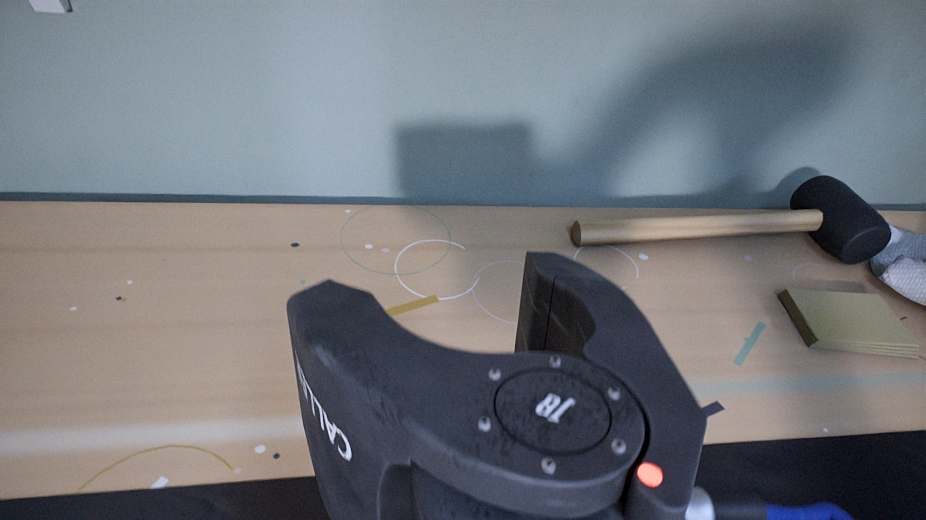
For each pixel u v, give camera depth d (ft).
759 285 1.781
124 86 1.595
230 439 1.186
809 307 1.658
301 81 1.656
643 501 0.353
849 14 1.746
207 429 1.197
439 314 1.525
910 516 1.234
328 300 0.562
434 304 1.551
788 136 2.049
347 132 1.793
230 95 1.656
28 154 1.697
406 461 0.412
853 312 1.664
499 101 1.790
